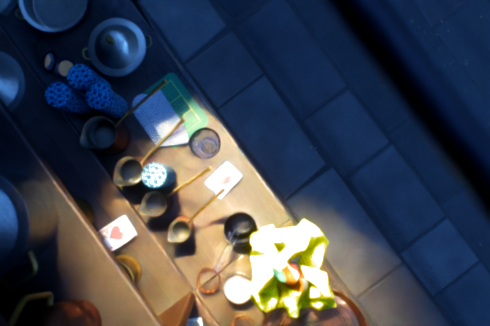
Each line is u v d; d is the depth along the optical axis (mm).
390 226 1741
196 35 1763
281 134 1752
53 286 621
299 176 1747
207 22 1765
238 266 940
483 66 1759
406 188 1746
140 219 915
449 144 121
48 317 526
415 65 119
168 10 1766
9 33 954
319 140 1750
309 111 1753
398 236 1740
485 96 1758
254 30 1762
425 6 1766
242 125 1753
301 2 1765
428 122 123
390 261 1739
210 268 931
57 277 621
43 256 622
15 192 523
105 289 621
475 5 1766
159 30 1767
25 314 620
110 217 913
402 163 1748
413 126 1752
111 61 900
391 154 1749
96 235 631
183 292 909
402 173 1747
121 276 622
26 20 955
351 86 1761
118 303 620
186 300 843
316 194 1745
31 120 919
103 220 913
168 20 1765
